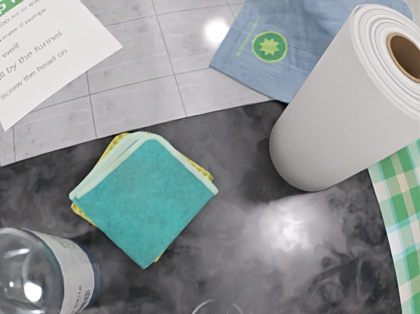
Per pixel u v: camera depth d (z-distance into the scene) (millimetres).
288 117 330
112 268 360
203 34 445
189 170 374
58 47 429
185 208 361
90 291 297
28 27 439
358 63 185
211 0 465
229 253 372
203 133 407
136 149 379
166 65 428
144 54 431
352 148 249
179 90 419
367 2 385
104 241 368
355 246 380
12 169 383
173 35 442
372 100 190
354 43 186
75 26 440
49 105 405
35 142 391
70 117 402
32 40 432
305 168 334
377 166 409
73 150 393
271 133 402
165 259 366
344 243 380
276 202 390
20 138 392
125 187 367
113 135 401
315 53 403
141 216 359
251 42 442
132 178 370
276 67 428
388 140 214
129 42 436
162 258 366
